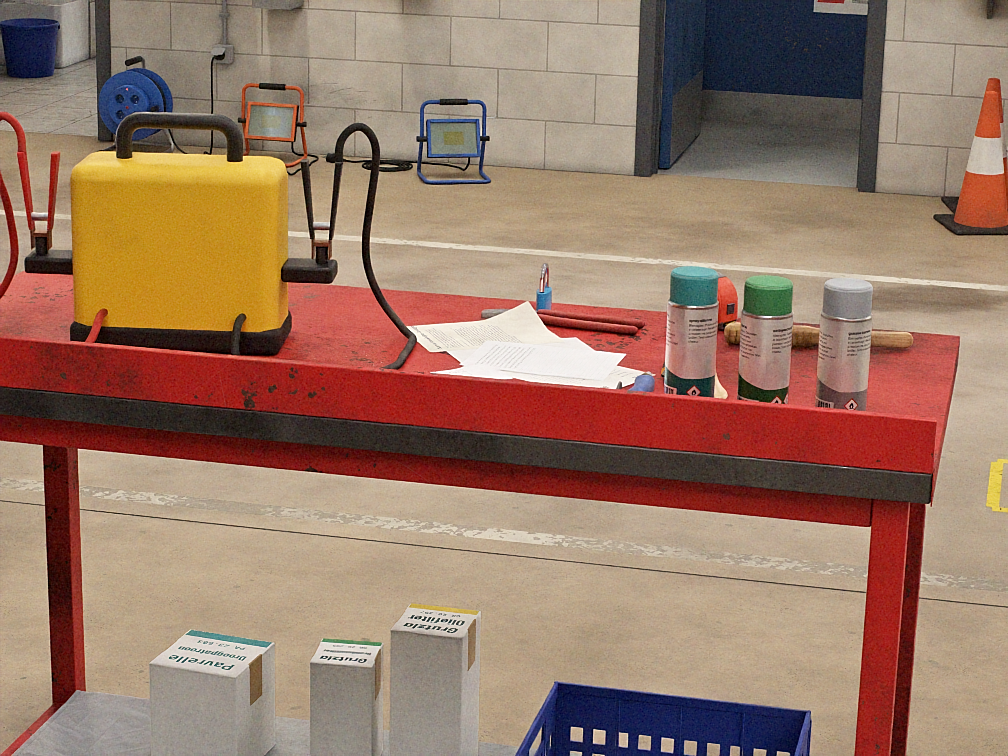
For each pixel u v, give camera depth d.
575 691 3.583
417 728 3.552
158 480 5.526
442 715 3.535
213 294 3.276
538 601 4.835
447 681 3.518
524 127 9.296
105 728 3.781
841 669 4.524
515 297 7.307
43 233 3.324
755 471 2.908
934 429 2.839
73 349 3.087
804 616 4.786
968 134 8.887
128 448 3.142
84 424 3.148
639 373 3.251
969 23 8.773
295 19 9.399
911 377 3.266
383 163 9.341
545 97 9.242
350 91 9.427
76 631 3.912
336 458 3.072
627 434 2.935
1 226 8.126
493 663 4.517
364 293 3.660
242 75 9.518
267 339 3.286
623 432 2.936
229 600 4.801
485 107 9.085
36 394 3.119
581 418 2.944
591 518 5.336
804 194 8.968
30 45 11.230
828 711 4.332
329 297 3.631
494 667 4.498
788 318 2.952
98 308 3.292
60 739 3.737
